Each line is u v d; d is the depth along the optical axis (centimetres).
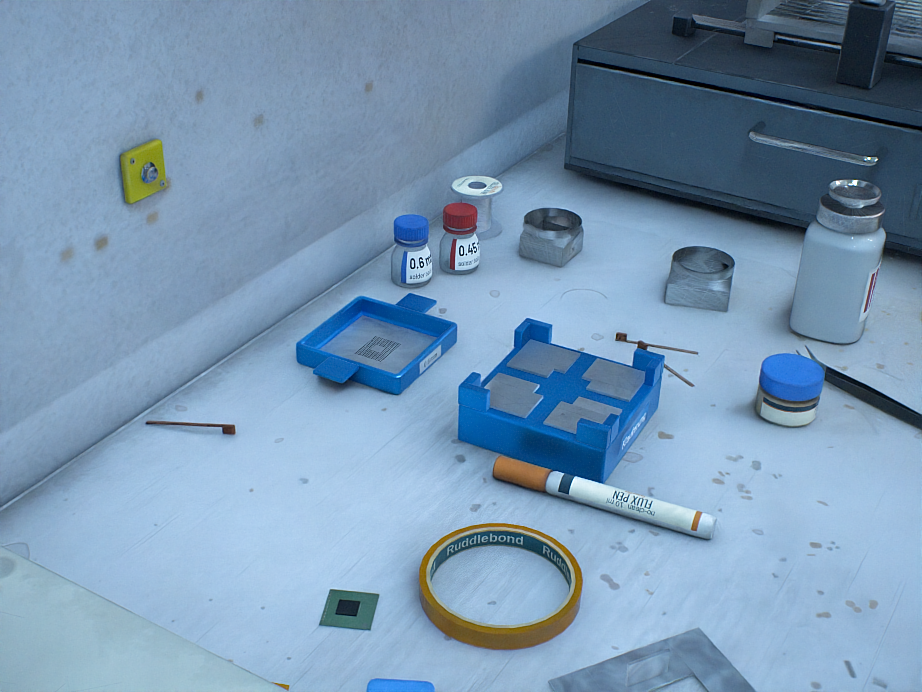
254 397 81.7
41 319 70.3
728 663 61.4
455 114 105.3
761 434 79.2
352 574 66.9
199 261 81.1
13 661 37.2
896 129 95.3
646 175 109.3
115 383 77.3
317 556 68.1
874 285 87.9
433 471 75.0
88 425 76.3
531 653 62.1
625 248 102.2
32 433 72.3
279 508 71.6
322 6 84.7
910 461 77.0
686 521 69.7
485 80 108.2
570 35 120.7
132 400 79.2
